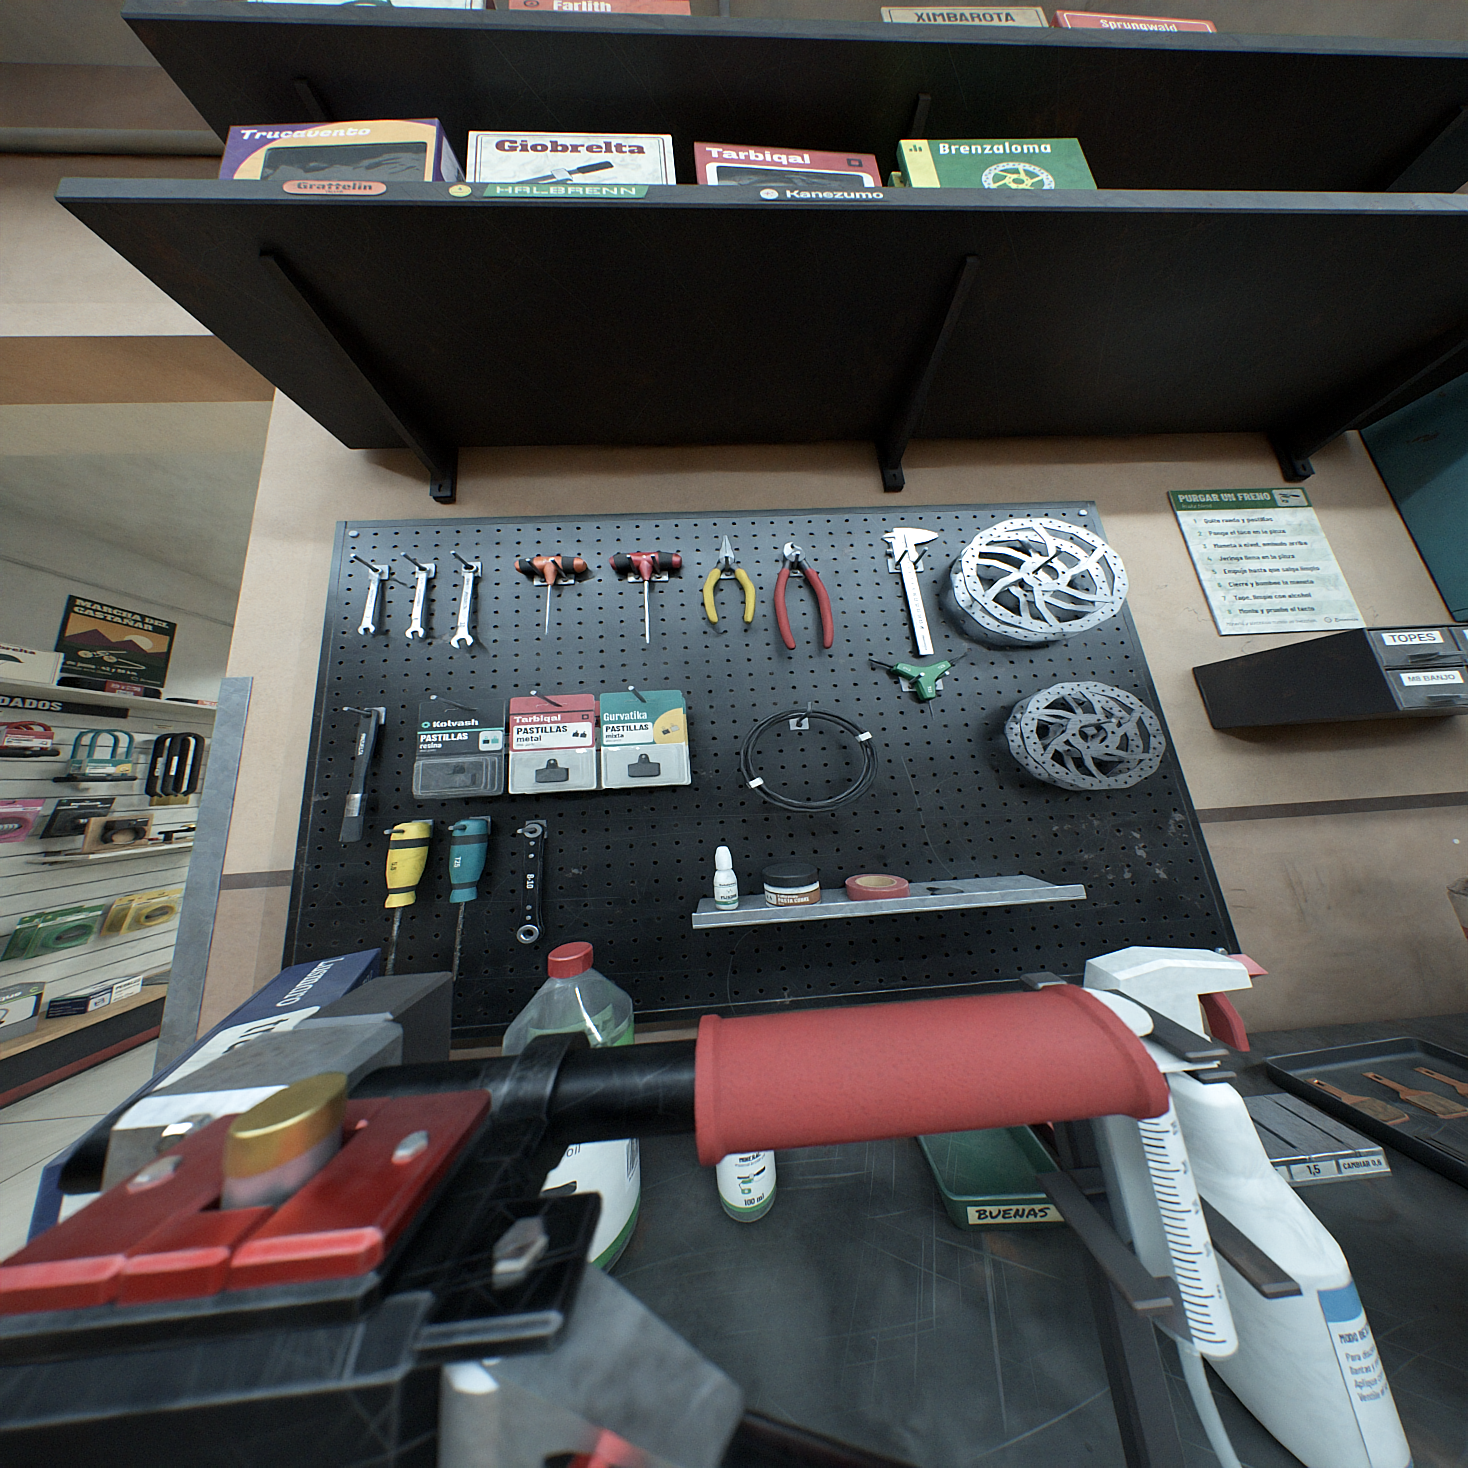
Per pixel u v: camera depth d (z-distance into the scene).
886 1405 0.184
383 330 0.384
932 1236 0.249
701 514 0.507
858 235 0.336
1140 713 0.425
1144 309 0.405
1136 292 0.390
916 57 0.378
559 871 0.412
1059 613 0.496
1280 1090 0.339
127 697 1.709
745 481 0.543
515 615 0.469
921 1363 0.196
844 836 0.430
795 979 0.399
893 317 0.399
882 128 0.419
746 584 0.469
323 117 0.384
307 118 0.392
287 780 0.441
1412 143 0.451
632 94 0.389
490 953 0.394
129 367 0.597
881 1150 0.306
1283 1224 0.174
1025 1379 0.189
